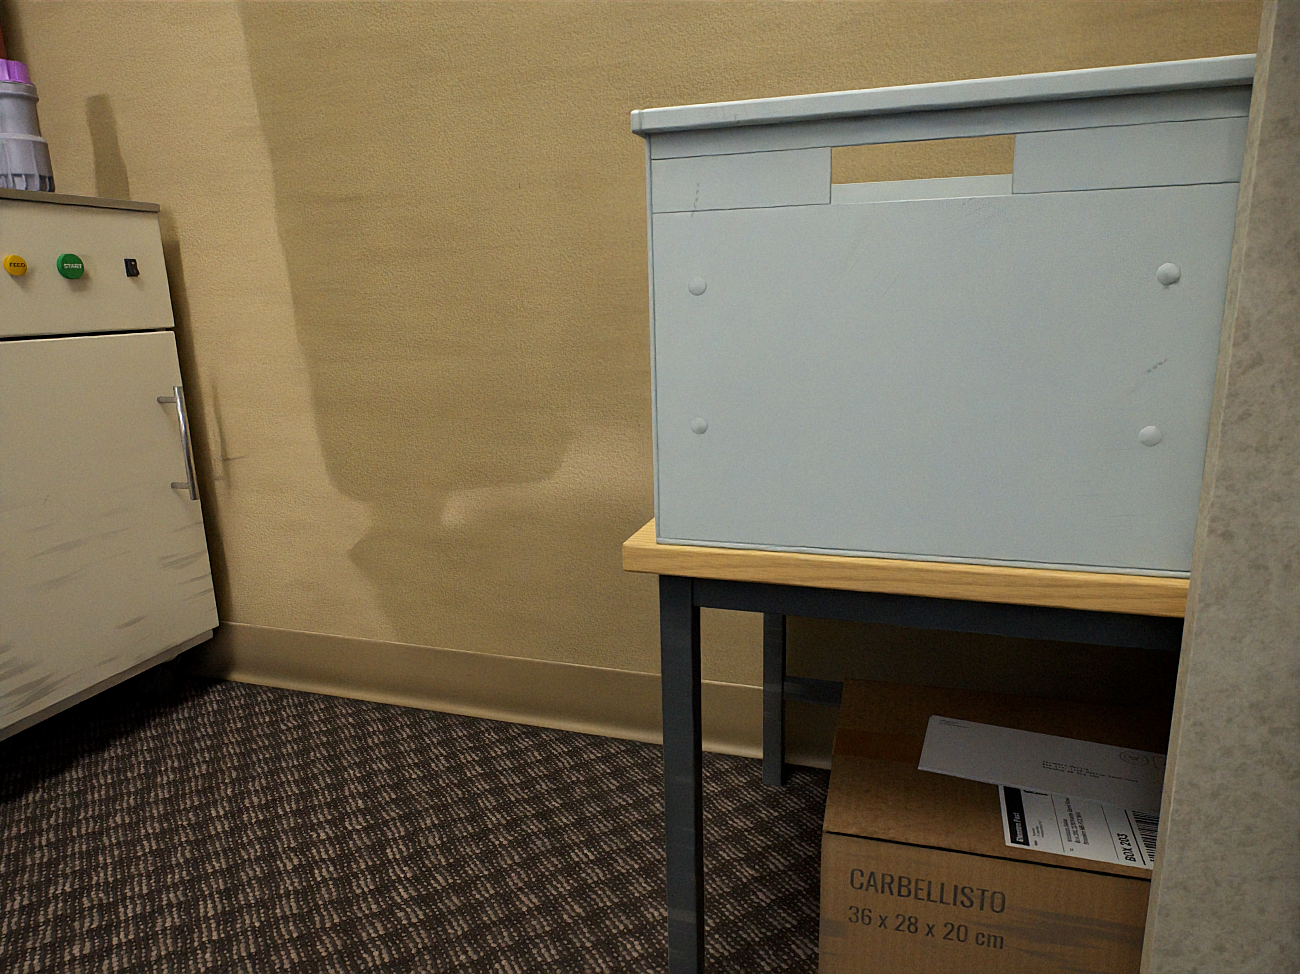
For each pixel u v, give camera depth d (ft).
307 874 3.045
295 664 4.484
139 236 3.858
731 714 3.744
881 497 1.731
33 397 3.436
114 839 3.272
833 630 3.519
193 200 4.028
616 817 3.329
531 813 3.368
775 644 3.366
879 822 2.210
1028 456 1.630
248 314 4.079
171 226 4.103
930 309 1.622
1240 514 1.397
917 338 1.640
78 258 3.564
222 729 4.090
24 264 3.356
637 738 3.888
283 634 4.462
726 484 1.822
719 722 3.771
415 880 2.999
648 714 3.877
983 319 1.598
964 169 2.980
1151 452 1.565
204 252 4.077
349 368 3.969
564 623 3.919
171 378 4.057
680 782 2.094
